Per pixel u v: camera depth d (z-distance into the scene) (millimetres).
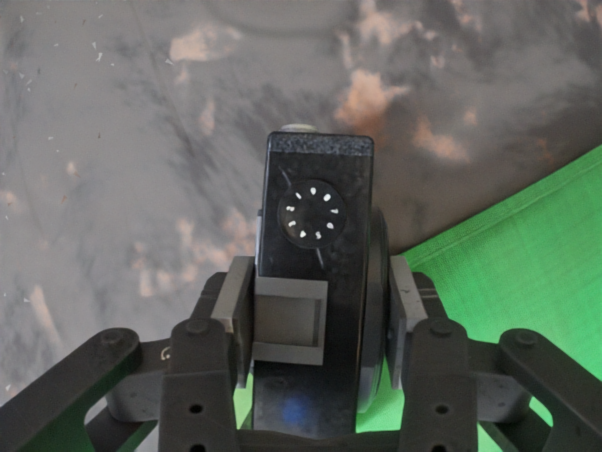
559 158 186
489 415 92
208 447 60
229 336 104
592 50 187
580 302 179
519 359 85
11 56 204
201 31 198
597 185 180
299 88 194
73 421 73
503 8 191
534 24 189
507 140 188
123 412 92
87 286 195
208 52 197
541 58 189
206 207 194
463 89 190
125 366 88
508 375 88
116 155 197
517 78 189
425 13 192
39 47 203
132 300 194
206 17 198
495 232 182
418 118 191
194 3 199
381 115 191
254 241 192
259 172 193
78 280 196
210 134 195
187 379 75
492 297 181
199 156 195
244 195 193
